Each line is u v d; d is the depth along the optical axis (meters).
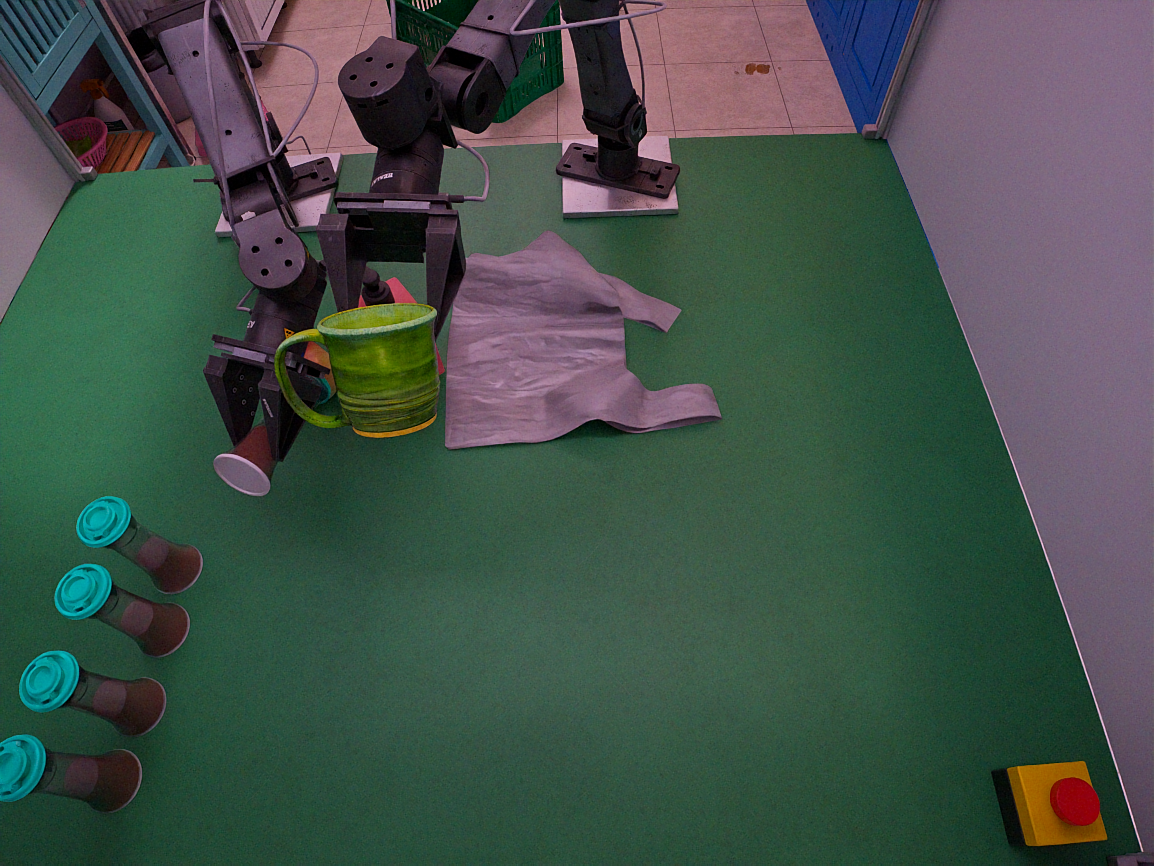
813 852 0.632
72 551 0.819
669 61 2.521
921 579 0.761
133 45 2.354
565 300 0.955
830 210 1.063
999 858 0.619
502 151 1.165
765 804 0.655
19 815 0.668
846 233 1.037
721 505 0.818
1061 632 0.723
